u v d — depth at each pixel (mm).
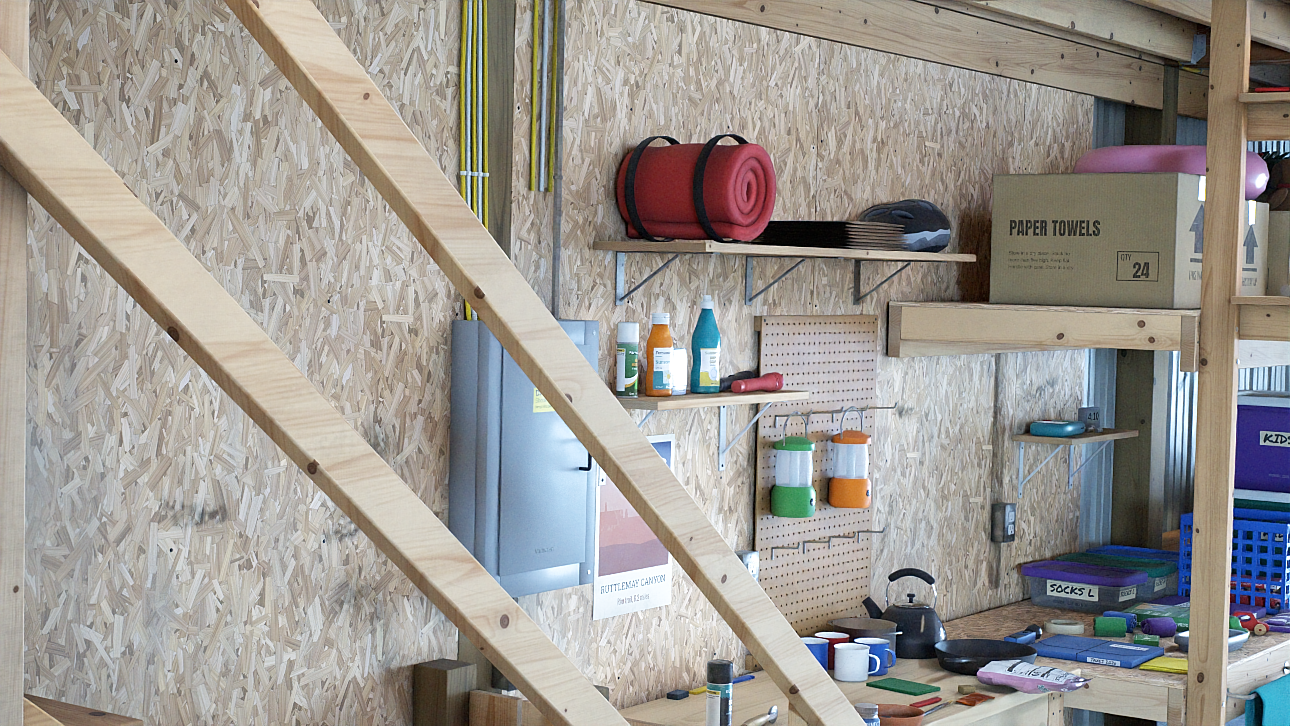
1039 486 6304
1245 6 4848
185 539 3454
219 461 3509
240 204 3522
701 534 2908
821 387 5134
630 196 4324
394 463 3876
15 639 1987
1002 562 6110
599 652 4448
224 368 2145
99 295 3280
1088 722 7066
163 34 3364
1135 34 6468
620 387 4331
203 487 3482
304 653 3701
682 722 4371
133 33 3312
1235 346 4892
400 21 3832
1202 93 7302
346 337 3752
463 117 3974
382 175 2340
